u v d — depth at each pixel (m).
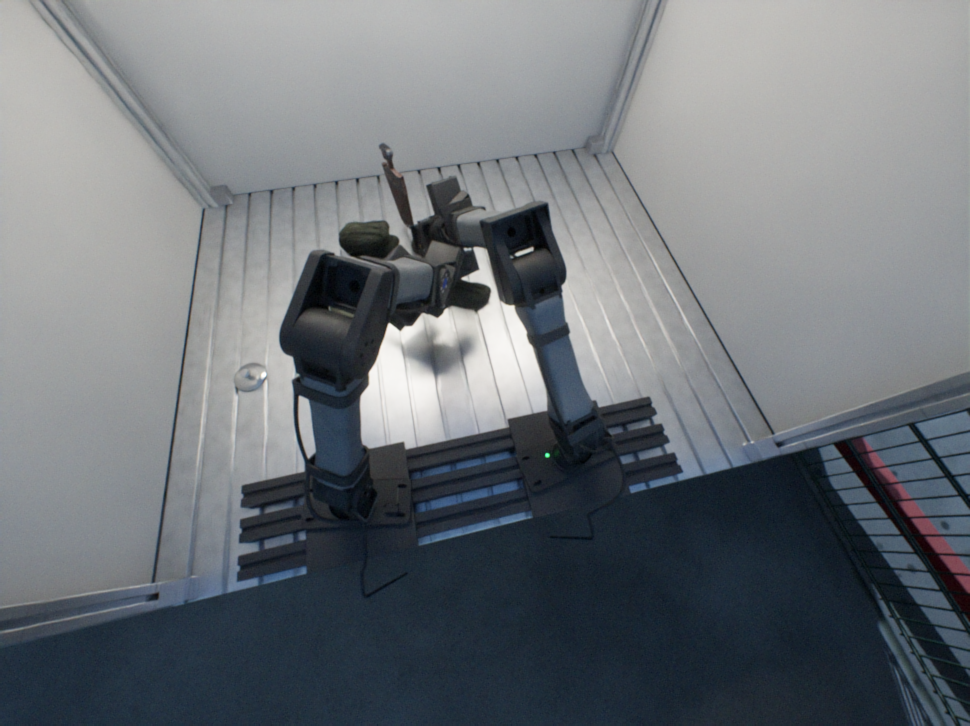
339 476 0.489
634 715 1.127
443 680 1.156
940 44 0.433
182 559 0.647
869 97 0.506
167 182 0.881
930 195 0.466
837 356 0.612
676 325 0.872
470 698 1.138
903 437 1.519
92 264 0.638
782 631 1.225
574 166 1.109
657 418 0.773
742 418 0.776
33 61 0.603
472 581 1.273
